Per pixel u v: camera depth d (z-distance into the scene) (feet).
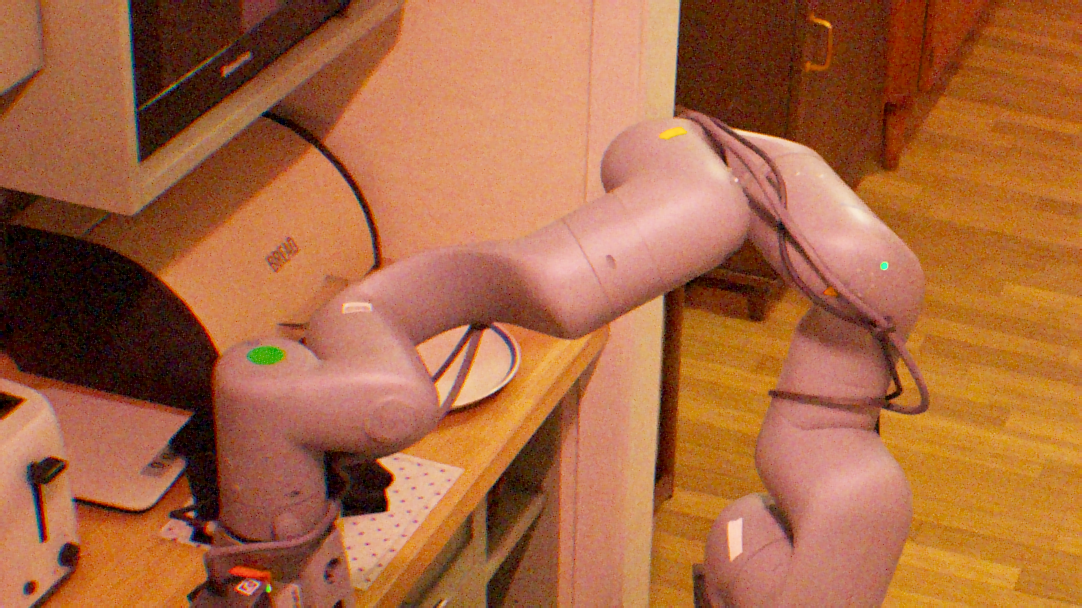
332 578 5.569
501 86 8.828
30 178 6.770
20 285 8.112
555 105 8.811
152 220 8.213
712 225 5.518
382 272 5.588
